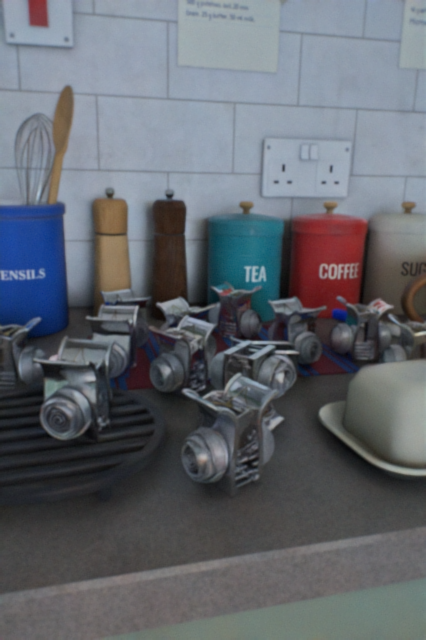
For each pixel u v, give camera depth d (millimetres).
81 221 817
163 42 783
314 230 790
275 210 888
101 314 583
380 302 647
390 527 344
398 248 829
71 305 845
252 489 380
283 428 470
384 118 895
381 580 344
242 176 860
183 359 513
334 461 419
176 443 440
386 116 895
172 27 781
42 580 294
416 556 346
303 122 863
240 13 798
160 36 780
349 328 640
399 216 835
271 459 420
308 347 596
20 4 720
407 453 396
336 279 802
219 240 769
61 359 421
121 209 741
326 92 860
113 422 435
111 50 769
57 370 396
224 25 797
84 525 339
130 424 440
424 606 387
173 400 520
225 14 793
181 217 759
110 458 381
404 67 880
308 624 365
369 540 335
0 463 373
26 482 360
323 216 803
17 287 671
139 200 830
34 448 398
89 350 421
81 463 374
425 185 944
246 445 393
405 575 348
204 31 792
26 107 761
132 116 798
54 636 295
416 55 880
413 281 628
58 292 709
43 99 763
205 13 786
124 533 333
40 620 290
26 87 754
